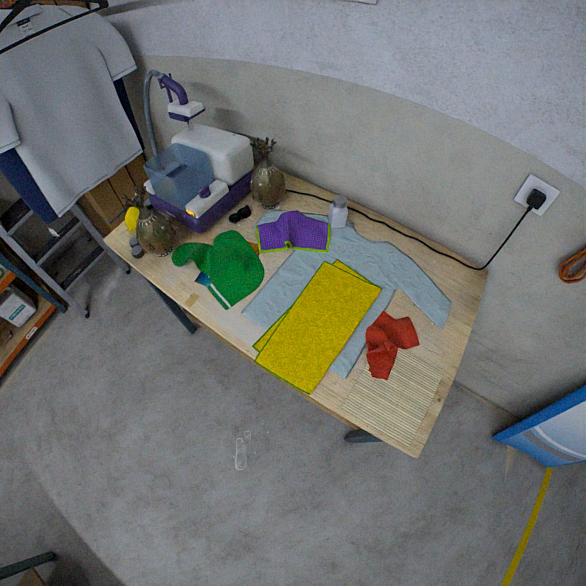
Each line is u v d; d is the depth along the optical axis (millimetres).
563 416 816
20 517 915
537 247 615
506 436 1108
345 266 777
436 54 448
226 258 768
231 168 783
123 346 1497
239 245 816
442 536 981
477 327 987
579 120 357
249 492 1133
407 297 732
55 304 1511
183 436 1261
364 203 898
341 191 917
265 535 1026
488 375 1157
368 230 850
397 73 529
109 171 1045
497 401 1266
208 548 979
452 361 639
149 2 649
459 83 467
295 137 847
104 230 1830
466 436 1234
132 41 831
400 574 900
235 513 1078
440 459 1186
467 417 1285
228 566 937
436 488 1112
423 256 801
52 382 1355
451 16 370
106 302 1644
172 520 1039
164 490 1114
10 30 441
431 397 594
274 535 1027
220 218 878
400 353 652
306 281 756
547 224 555
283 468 1196
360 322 695
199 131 809
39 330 1526
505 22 322
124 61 818
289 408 1346
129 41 837
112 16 757
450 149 595
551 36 290
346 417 586
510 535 929
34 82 597
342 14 477
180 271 777
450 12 365
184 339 1529
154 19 704
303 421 1313
